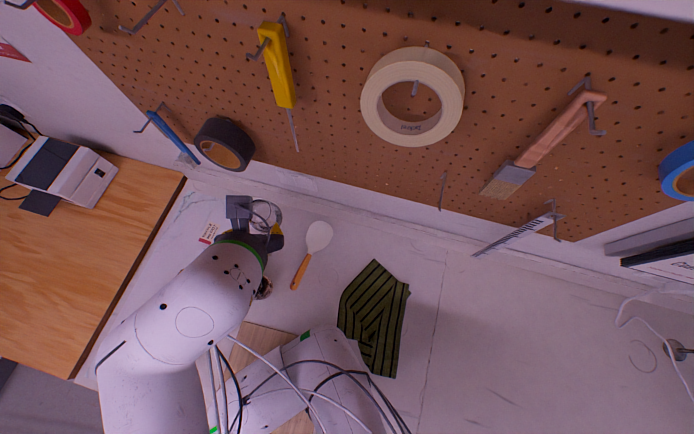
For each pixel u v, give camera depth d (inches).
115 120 29.54
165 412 12.16
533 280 33.17
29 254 34.25
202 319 12.26
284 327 31.28
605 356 30.25
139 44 16.94
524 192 19.60
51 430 57.35
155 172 38.40
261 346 30.21
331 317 31.66
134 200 36.88
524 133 14.89
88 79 23.69
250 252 16.62
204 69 17.34
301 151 23.03
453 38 11.47
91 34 17.32
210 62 16.64
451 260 34.03
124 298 32.39
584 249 26.43
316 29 12.81
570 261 29.70
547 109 13.22
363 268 33.67
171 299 12.44
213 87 18.69
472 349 30.49
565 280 33.17
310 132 20.25
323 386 18.14
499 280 33.16
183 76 18.52
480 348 30.52
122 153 38.51
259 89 17.59
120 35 16.70
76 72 23.22
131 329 12.87
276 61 12.77
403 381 29.38
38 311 31.87
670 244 21.79
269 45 12.16
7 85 29.16
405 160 20.11
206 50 15.86
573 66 11.16
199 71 17.63
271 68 13.20
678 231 18.81
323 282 33.06
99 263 33.86
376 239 34.98
